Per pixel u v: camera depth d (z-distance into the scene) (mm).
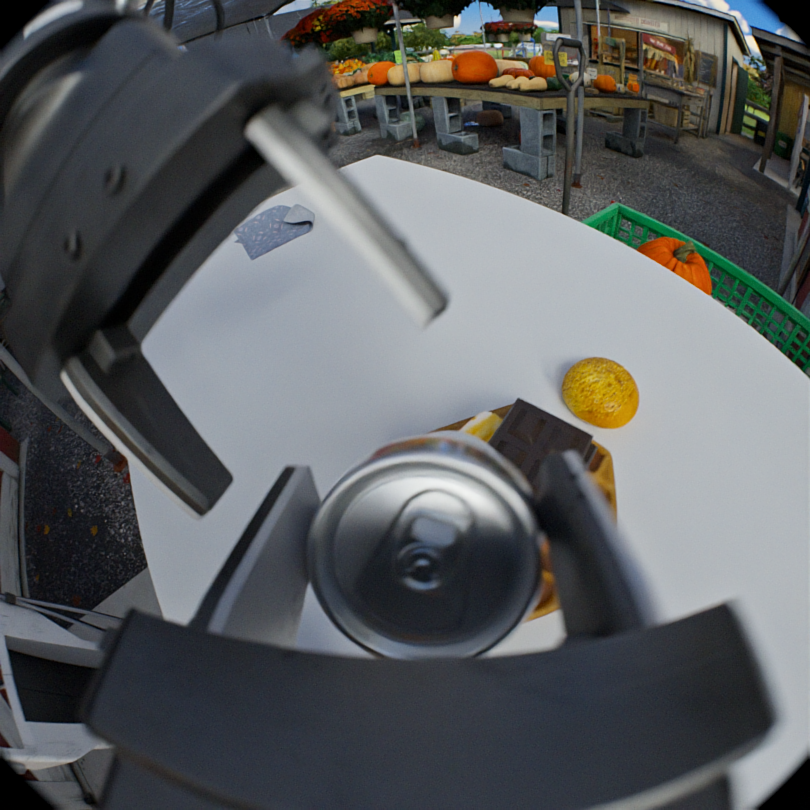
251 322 470
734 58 2792
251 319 474
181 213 79
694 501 242
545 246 478
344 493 87
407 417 340
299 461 329
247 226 619
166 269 89
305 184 64
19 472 1452
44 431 1632
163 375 441
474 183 646
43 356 60
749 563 195
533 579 78
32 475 1417
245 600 59
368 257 71
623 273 424
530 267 450
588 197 2155
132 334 92
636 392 287
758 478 234
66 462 1423
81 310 64
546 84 1865
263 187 92
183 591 263
